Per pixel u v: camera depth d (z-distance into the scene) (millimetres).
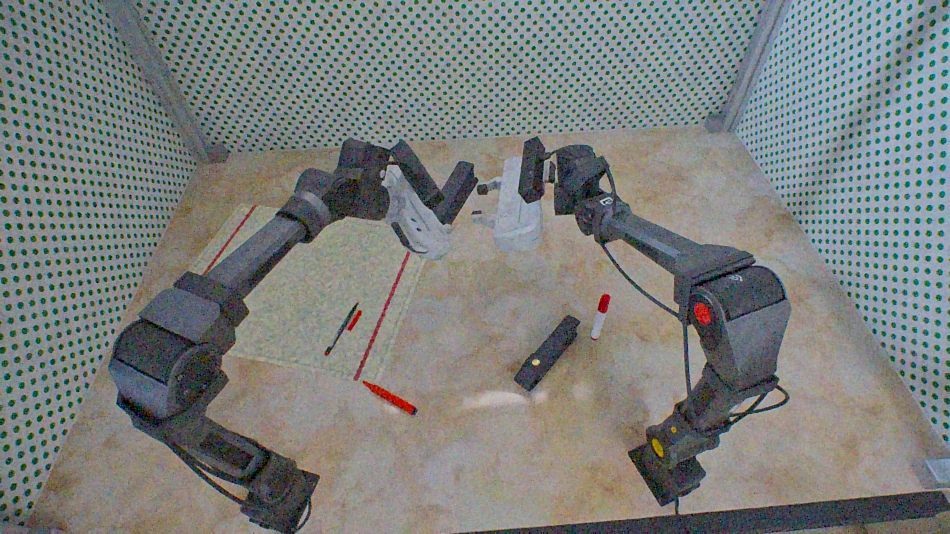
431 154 1346
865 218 943
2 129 769
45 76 858
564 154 752
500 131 1374
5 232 764
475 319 994
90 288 933
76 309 896
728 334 478
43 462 803
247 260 531
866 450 805
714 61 1250
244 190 1270
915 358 852
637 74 1265
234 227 1177
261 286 1058
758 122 1266
